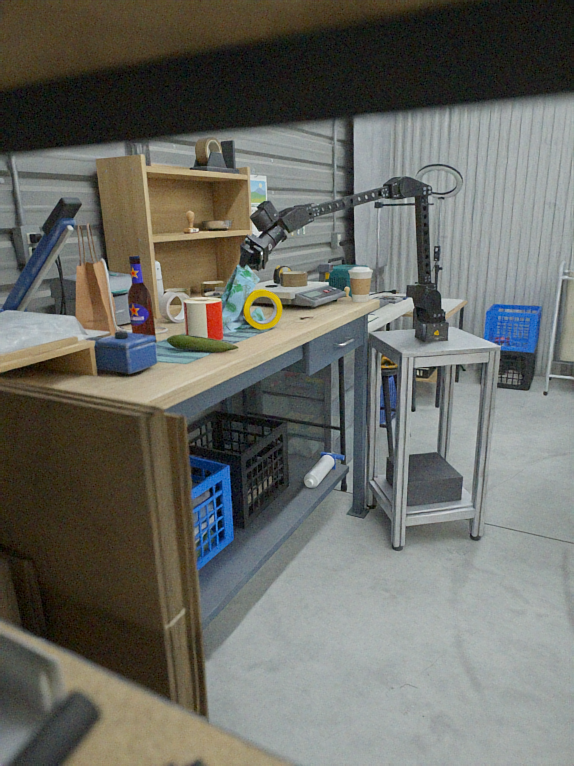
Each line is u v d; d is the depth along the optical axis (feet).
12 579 2.402
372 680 4.883
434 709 4.586
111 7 0.594
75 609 2.367
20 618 2.454
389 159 13.259
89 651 2.409
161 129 0.829
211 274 7.614
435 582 6.149
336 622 5.583
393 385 11.088
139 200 5.550
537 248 12.800
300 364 5.501
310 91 0.708
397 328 14.889
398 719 4.503
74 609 2.371
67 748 0.835
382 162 12.675
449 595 5.937
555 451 9.380
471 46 0.611
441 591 6.002
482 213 13.129
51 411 2.064
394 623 5.552
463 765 4.119
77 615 2.373
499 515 7.462
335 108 0.699
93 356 3.781
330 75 0.691
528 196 12.553
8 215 5.010
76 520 2.182
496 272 13.358
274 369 4.948
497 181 12.764
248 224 7.274
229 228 7.427
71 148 0.921
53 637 2.522
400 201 13.960
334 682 4.871
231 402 8.192
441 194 12.850
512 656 5.110
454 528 7.182
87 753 1.126
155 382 3.628
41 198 5.288
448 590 6.015
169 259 6.808
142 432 1.871
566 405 11.542
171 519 2.063
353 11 0.622
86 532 2.173
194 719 1.196
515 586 6.055
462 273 13.700
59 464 2.132
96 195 5.870
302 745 4.302
